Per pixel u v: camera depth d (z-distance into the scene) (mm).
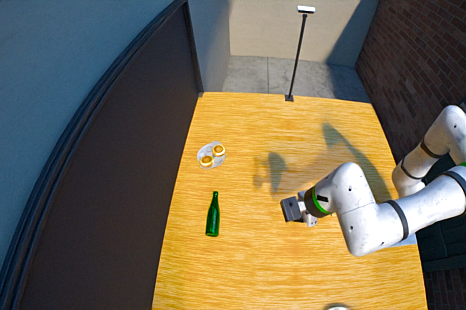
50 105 364
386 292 667
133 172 615
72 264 334
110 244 481
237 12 2620
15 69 259
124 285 525
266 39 2957
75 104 445
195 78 1259
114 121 499
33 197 252
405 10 1586
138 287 609
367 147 1100
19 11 232
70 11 354
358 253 383
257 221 901
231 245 845
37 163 342
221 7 2135
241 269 786
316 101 1322
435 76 1335
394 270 715
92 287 384
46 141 364
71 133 326
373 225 374
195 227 893
